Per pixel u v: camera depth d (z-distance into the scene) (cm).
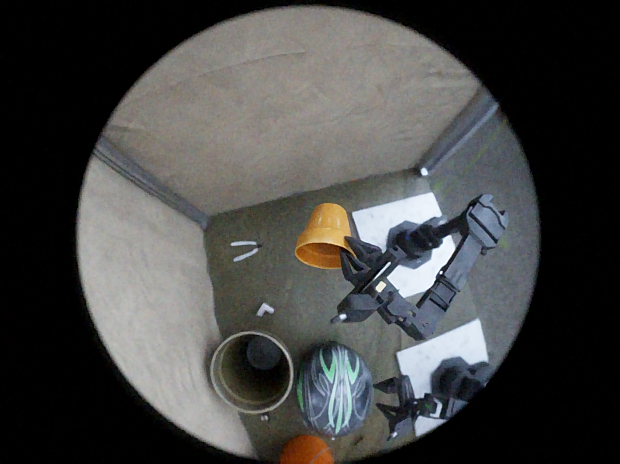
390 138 69.1
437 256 83.8
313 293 81.5
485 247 38.9
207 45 27.7
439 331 77.8
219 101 39.3
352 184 93.1
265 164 65.6
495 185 171.9
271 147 58.7
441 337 75.9
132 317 39.0
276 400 55.1
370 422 69.4
